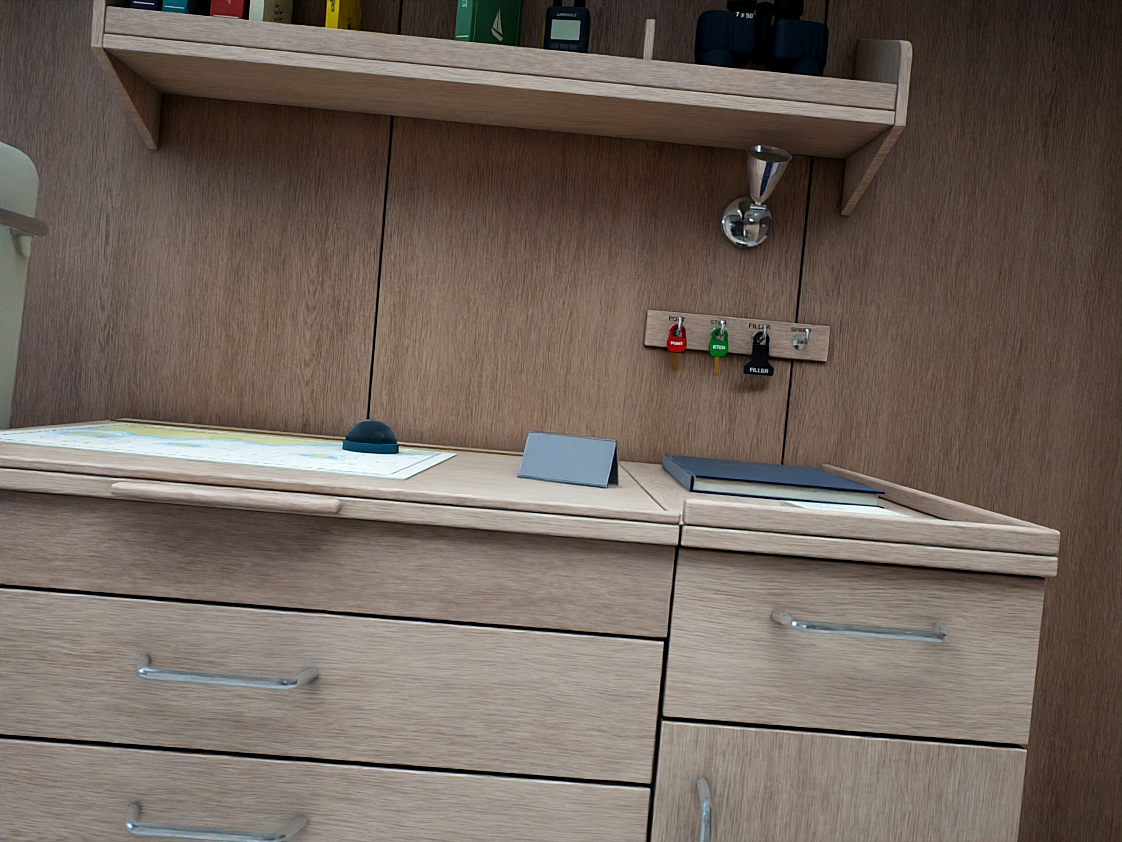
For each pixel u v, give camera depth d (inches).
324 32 46.59
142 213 54.06
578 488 38.68
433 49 46.77
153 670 29.42
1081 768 56.87
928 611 31.40
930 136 55.06
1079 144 55.31
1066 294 55.66
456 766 31.20
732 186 54.88
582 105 48.90
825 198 55.05
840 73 54.78
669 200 54.82
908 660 31.45
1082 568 56.36
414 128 54.27
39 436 39.47
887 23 54.73
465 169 54.44
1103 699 56.73
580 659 31.16
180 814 31.03
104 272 54.14
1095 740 56.82
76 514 30.53
